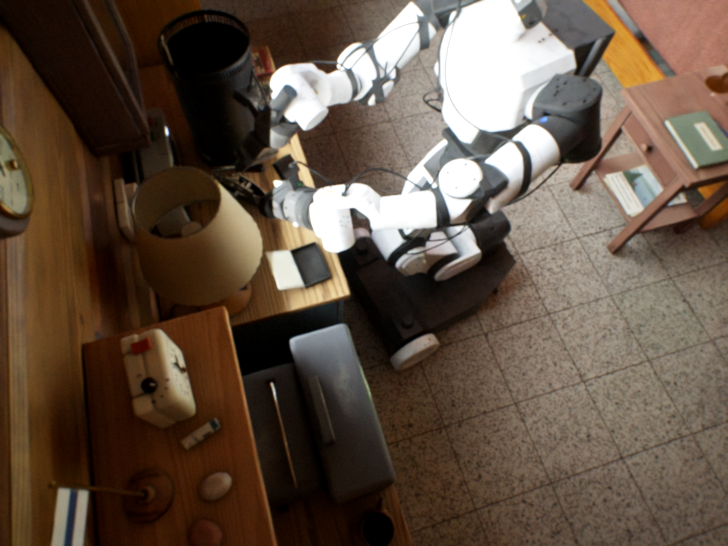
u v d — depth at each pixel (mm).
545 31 1059
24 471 519
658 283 2245
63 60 850
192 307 1235
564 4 1098
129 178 1303
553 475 1882
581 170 2346
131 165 1392
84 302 785
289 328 1380
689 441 1952
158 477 643
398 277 2030
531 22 964
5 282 589
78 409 668
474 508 1824
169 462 662
